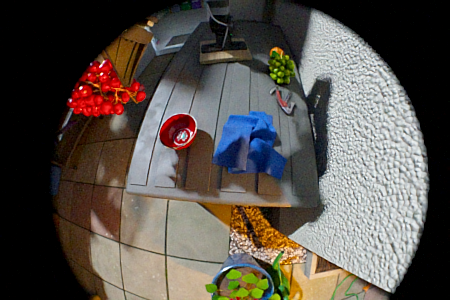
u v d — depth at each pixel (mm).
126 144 911
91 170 859
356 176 211
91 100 107
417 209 84
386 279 103
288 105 350
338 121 259
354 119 206
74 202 792
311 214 379
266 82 366
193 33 444
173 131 311
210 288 440
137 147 317
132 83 144
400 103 97
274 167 306
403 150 107
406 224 97
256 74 376
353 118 208
